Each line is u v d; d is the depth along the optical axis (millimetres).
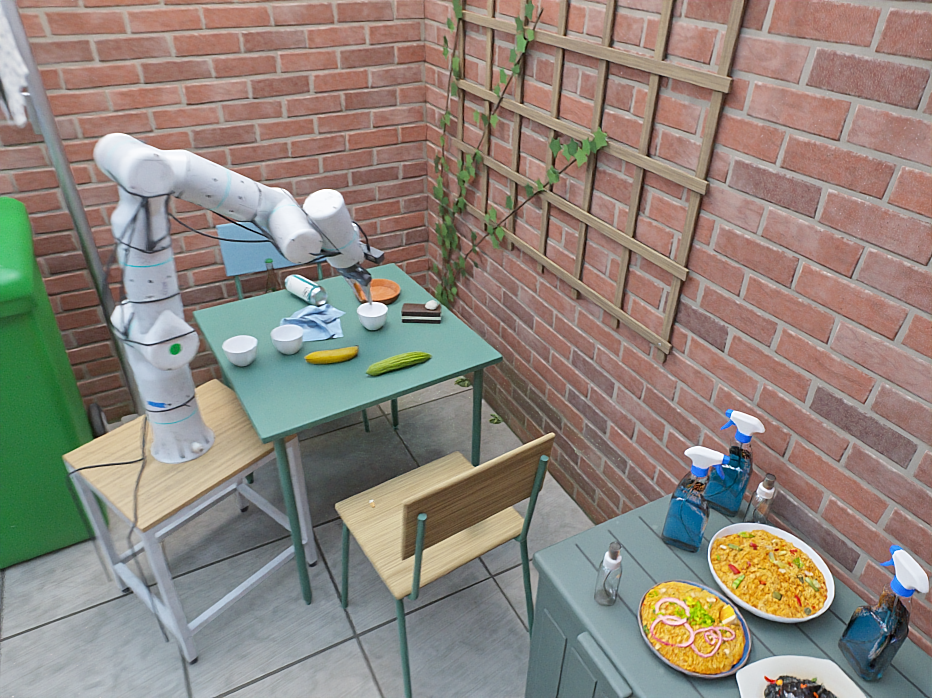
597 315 1998
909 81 1083
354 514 1747
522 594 2077
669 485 1891
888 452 1274
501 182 2309
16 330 1719
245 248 2516
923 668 1250
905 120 1103
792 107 1271
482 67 2232
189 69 2240
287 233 1599
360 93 2540
